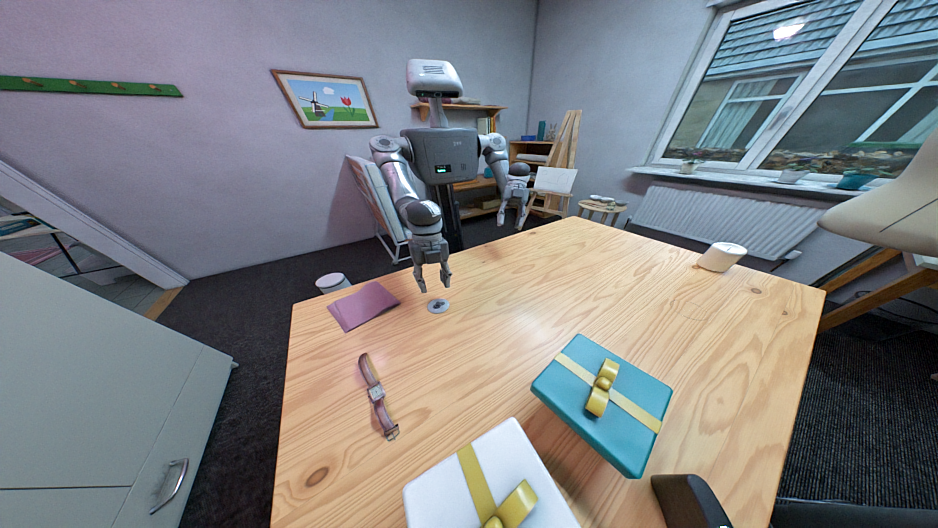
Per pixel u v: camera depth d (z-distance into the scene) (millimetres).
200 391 895
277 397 1011
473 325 498
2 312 552
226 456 827
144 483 627
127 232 1541
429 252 444
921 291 1209
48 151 1221
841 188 1180
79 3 1056
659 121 1779
